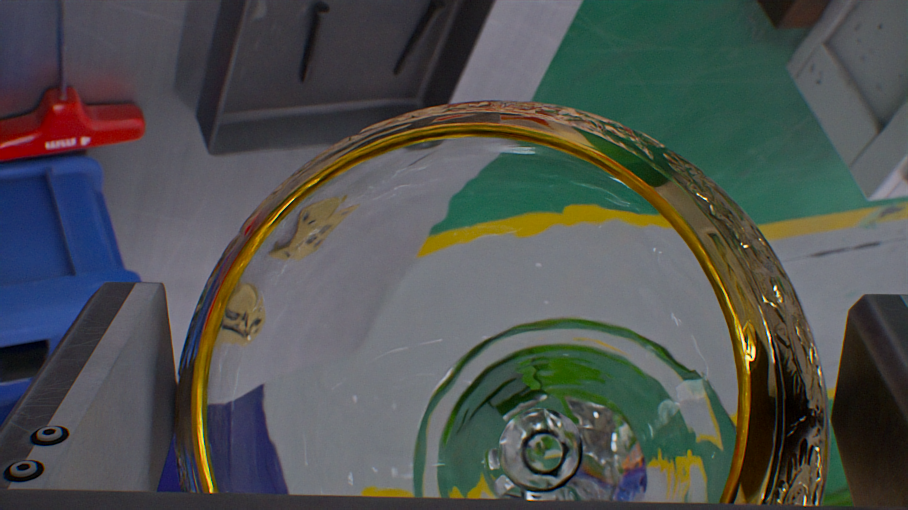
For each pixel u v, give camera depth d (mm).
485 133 162
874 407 153
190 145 821
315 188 164
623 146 166
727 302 154
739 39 2514
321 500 105
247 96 795
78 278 725
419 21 795
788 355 162
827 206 3285
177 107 787
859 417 159
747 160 2932
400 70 820
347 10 763
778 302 165
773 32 2537
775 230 3290
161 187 846
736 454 151
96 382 144
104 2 696
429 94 849
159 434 168
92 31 710
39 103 742
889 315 159
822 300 3807
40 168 763
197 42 747
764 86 2692
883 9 2260
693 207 161
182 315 984
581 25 2298
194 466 161
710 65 2554
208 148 780
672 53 2472
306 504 105
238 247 166
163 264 919
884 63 2274
